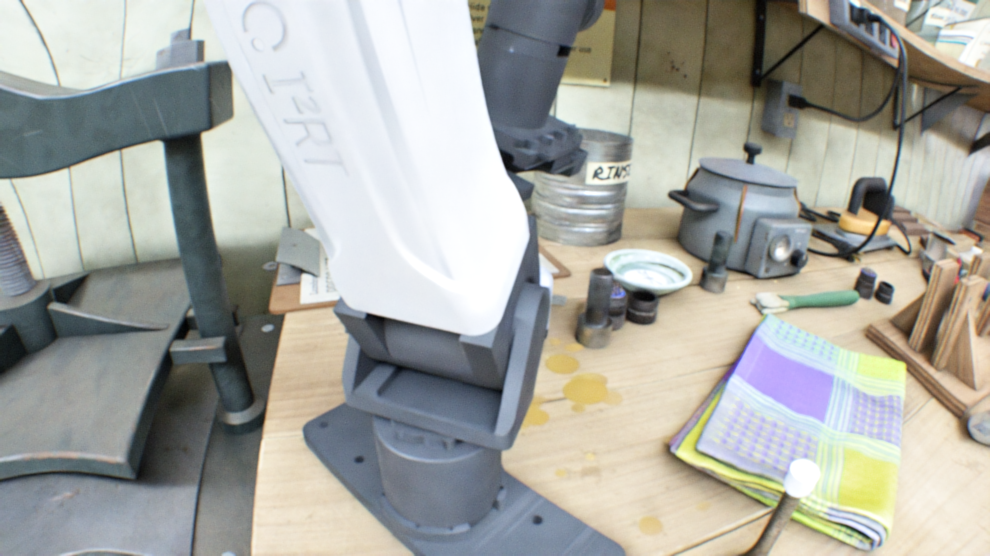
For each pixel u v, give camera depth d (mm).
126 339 327
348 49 82
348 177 112
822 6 442
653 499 253
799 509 220
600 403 331
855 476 230
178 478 325
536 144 273
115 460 210
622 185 591
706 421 290
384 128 98
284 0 72
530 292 196
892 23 481
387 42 85
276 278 476
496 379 186
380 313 174
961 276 528
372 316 181
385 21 82
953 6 820
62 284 352
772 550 210
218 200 610
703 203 556
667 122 759
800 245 520
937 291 322
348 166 108
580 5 247
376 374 218
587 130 658
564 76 673
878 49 475
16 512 238
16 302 259
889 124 930
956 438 255
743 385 324
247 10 76
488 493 218
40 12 385
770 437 278
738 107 783
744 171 529
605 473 272
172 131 263
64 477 270
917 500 210
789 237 492
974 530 185
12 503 244
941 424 274
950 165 1139
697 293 497
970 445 246
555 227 603
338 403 317
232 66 92
